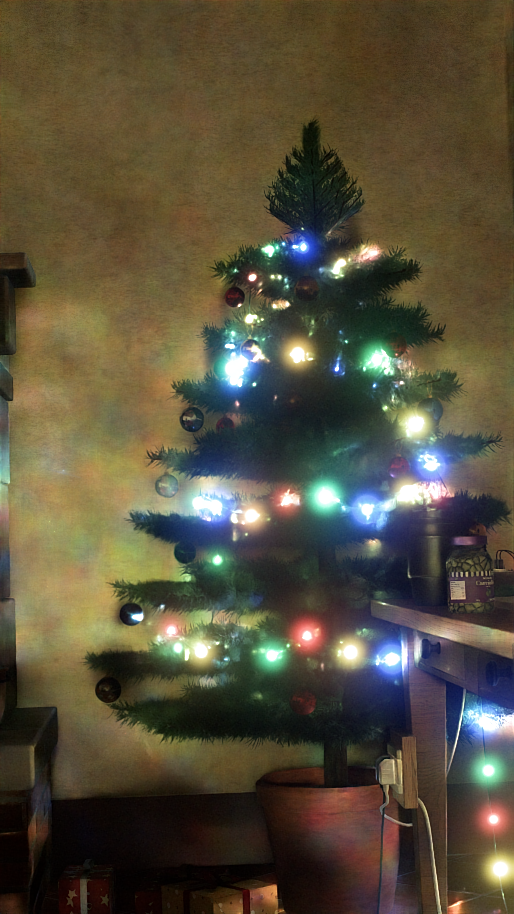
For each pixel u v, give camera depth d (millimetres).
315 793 3593
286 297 3900
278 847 3693
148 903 3559
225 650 3661
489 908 3723
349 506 3369
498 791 4388
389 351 3594
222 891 3357
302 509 3345
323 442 3502
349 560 3516
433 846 2910
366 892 3634
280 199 3797
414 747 2876
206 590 3504
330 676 3283
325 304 3830
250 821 4339
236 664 3376
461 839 4374
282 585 3643
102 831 4311
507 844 4382
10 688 4120
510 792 4390
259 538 3664
